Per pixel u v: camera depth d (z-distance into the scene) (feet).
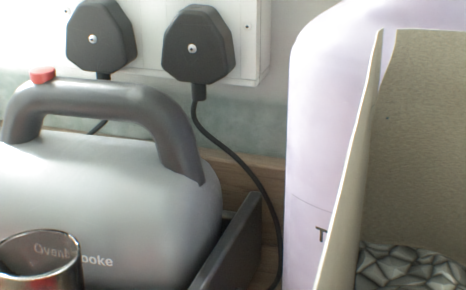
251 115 1.748
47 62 1.871
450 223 0.915
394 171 0.902
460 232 0.917
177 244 1.377
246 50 1.547
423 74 0.833
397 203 0.920
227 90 1.740
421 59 0.824
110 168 1.422
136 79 1.808
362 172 0.828
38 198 1.426
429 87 0.841
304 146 1.260
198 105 1.782
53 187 1.424
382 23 1.130
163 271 1.387
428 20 1.093
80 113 1.433
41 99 1.444
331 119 1.197
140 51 1.629
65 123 1.933
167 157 1.406
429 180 0.896
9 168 1.470
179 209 1.380
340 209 0.464
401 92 0.853
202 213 1.447
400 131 0.877
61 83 1.437
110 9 1.549
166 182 1.395
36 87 1.450
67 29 1.586
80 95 1.416
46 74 1.444
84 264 1.415
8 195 1.446
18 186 1.445
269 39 1.636
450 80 0.830
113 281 1.422
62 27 1.668
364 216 0.938
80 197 1.402
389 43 1.116
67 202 1.407
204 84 1.564
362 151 0.786
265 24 1.586
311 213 1.295
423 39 0.811
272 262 1.745
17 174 1.458
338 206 0.445
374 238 0.949
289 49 1.648
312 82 1.200
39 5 1.809
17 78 1.923
